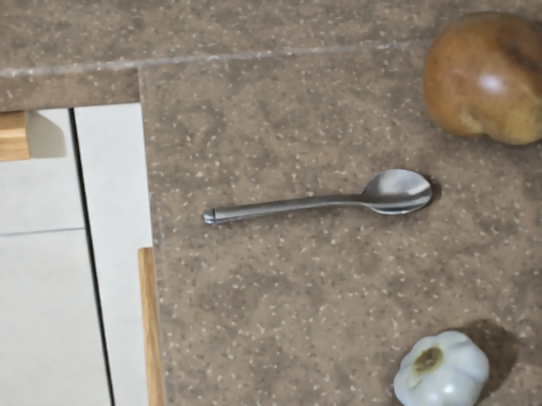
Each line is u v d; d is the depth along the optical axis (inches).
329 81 29.56
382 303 24.86
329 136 28.22
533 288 25.23
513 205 26.85
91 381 42.32
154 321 26.62
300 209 26.39
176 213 26.44
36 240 35.87
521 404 23.25
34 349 40.31
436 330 24.42
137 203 35.17
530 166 27.71
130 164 33.82
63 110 31.83
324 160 27.68
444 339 22.70
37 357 40.70
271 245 25.87
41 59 29.86
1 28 30.64
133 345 40.91
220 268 25.40
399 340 24.22
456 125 27.27
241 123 28.45
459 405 21.91
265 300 24.84
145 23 30.92
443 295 25.04
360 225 26.33
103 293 38.38
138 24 30.89
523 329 24.49
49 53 30.02
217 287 25.04
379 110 28.88
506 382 23.59
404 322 24.54
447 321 24.58
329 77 29.66
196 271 25.32
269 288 25.06
